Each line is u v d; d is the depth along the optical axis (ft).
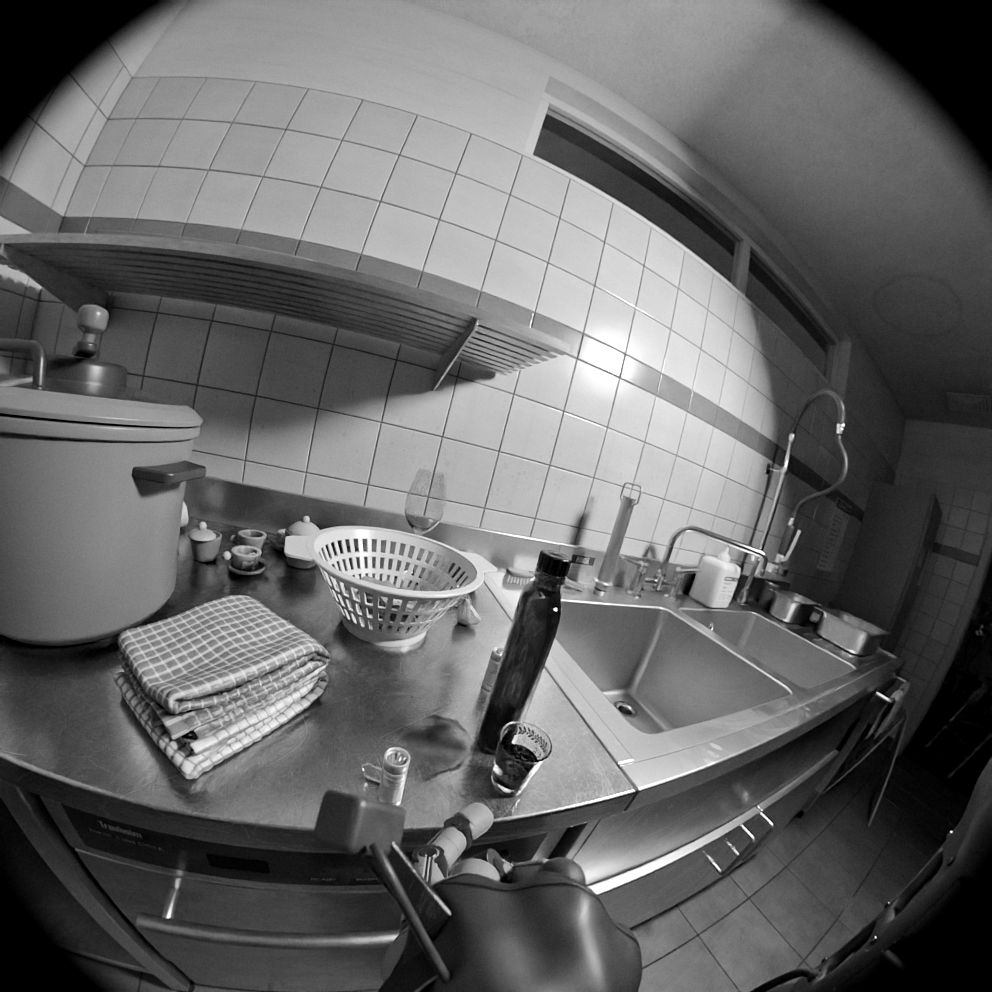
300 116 1.732
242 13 1.125
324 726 0.994
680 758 1.188
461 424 2.809
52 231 1.245
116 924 0.592
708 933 2.044
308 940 0.722
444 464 2.847
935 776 3.856
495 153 2.273
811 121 1.656
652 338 3.138
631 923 1.824
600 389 3.101
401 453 2.724
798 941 1.705
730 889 2.536
